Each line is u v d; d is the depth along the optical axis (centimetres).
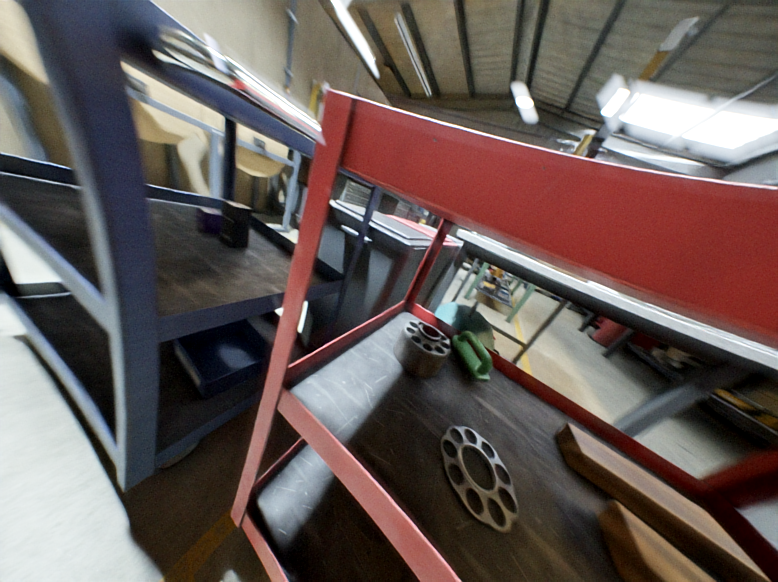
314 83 241.1
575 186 11.6
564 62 449.8
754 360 49.7
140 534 47.4
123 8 19.7
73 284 34.4
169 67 20.8
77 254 42.1
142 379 33.7
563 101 529.7
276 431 68.1
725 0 265.7
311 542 44.1
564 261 12.5
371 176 17.0
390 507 23.1
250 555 48.8
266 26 194.1
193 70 19.8
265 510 45.2
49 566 43.7
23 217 46.0
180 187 195.8
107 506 49.0
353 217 69.5
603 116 507.9
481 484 32.4
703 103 401.2
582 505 36.8
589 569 30.0
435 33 484.7
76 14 18.5
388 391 40.2
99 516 48.0
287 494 48.1
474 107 625.8
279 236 79.9
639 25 349.8
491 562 25.9
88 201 23.3
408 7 444.4
